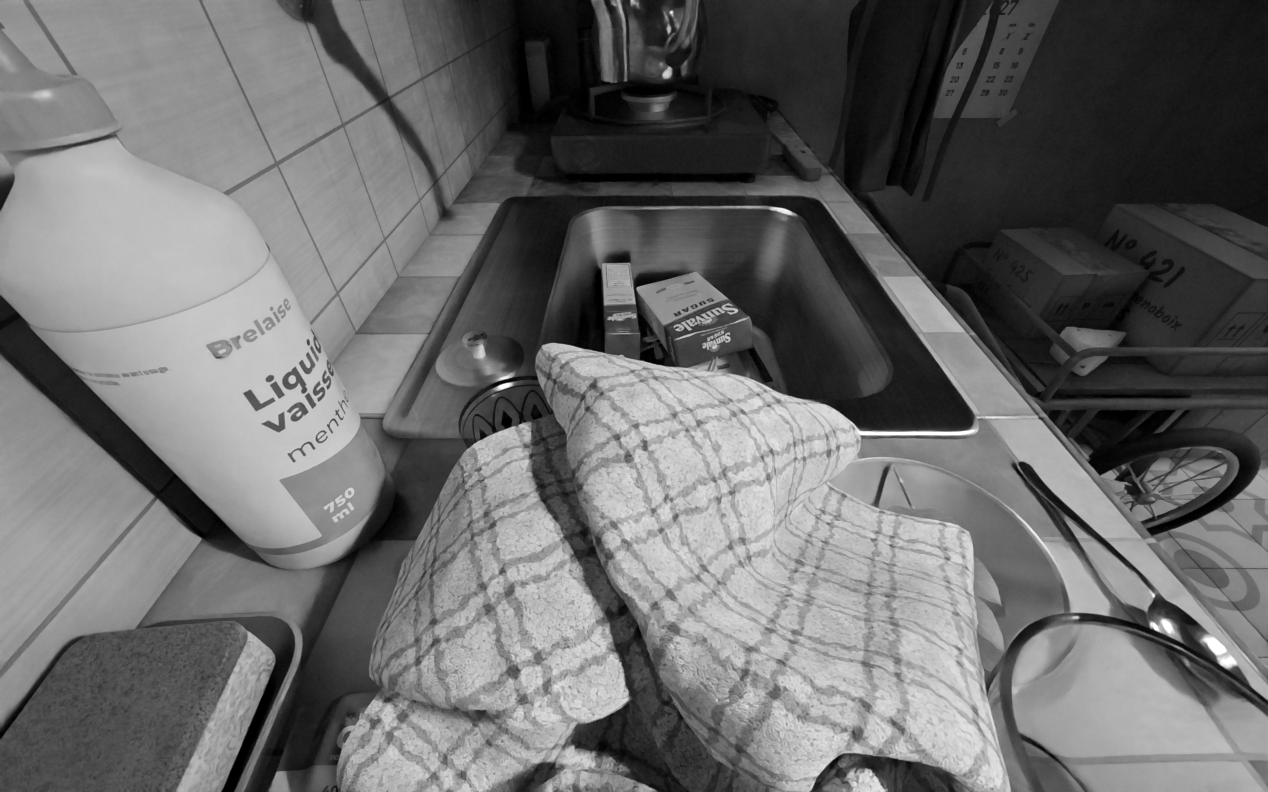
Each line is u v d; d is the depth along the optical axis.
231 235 0.176
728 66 1.054
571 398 0.201
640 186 0.691
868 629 0.157
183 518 0.266
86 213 0.150
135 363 0.167
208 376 0.180
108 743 0.167
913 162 0.925
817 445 0.230
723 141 0.650
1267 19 0.995
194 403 0.183
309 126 0.367
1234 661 0.219
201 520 0.277
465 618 0.155
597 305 0.700
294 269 0.351
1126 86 1.074
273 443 0.208
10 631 0.193
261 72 0.321
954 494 0.286
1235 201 1.239
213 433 0.192
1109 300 1.030
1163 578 0.258
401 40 0.508
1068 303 1.029
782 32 1.014
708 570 0.169
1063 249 1.064
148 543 0.247
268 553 0.247
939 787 0.140
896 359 0.393
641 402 0.190
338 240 0.402
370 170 0.450
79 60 0.217
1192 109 1.103
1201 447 0.987
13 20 0.194
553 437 0.213
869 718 0.118
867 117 0.886
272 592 0.255
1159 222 1.025
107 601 0.228
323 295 0.383
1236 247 0.938
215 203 0.177
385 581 0.259
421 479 0.309
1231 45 1.024
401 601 0.188
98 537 0.224
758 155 0.661
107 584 0.228
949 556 0.225
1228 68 1.051
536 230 0.578
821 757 0.119
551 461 0.200
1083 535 0.277
